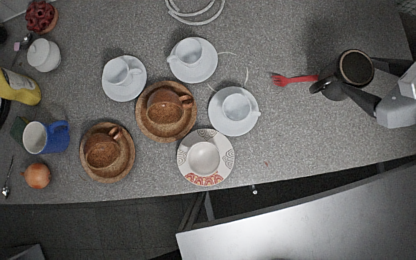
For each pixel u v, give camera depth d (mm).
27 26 539
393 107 287
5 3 511
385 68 365
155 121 518
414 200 554
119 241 1412
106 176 535
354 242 549
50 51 512
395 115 288
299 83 564
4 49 578
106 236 1415
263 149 553
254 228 554
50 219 1422
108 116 561
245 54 569
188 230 559
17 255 1104
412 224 549
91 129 536
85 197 547
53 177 551
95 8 582
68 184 549
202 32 574
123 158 543
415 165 562
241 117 516
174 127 548
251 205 1426
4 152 556
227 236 553
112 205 1429
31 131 486
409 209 553
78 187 549
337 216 555
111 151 539
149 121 549
